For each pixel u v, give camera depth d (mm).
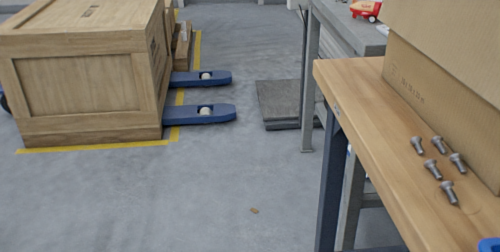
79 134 2209
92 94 2116
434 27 616
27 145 2211
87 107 2151
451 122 623
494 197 535
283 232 1668
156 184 1944
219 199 1847
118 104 2161
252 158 2123
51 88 2075
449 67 571
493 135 531
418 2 666
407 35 688
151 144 2246
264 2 4850
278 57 3371
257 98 2723
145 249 1596
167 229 1688
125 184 1946
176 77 2855
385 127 692
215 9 4704
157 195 1875
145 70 2058
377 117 722
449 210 515
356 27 1180
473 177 572
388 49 830
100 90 2109
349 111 742
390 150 632
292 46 3599
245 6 4810
